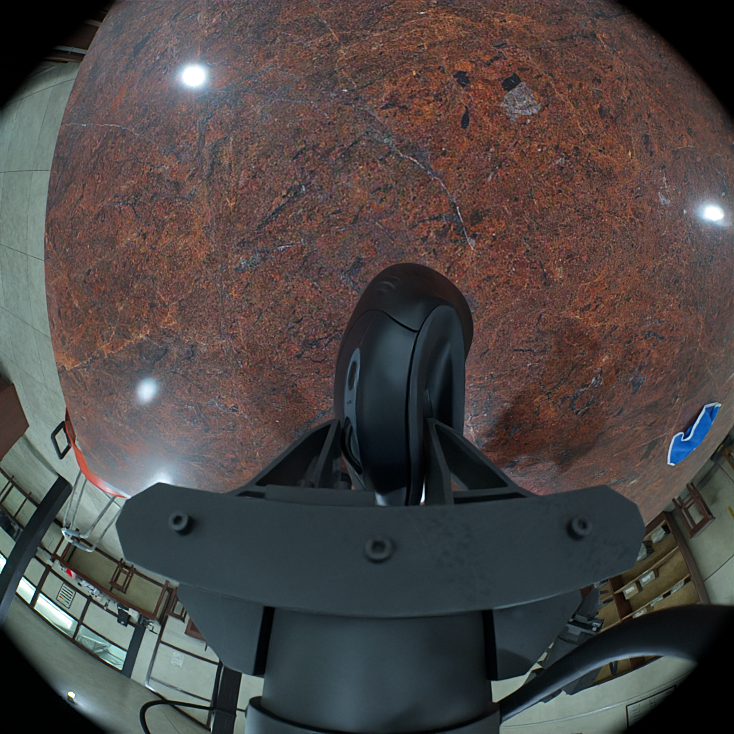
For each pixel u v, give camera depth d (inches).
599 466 18.11
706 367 13.25
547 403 15.38
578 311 12.60
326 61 7.91
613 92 6.68
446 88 8.33
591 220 10.34
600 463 17.95
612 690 53.38
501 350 13.95
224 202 11.08
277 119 9.29
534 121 8.54
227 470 19.56
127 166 9.77
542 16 5.25
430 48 7.36
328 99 8.86
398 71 8.09
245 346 14.56
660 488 20.38
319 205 11.17
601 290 11.92
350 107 9.04
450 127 9.22
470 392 15.24
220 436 17.87
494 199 10.56
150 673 97.85
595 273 11.55
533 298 12.53
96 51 5.22
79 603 108.59
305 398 15.93
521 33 6.17
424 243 11.76
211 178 10.50
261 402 16.25
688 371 13.59
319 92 8.69
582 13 4.29
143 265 12.46
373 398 4.10
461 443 4.12
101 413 18.11
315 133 9.64
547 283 12.11
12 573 44.67
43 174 33.95
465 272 12.24
